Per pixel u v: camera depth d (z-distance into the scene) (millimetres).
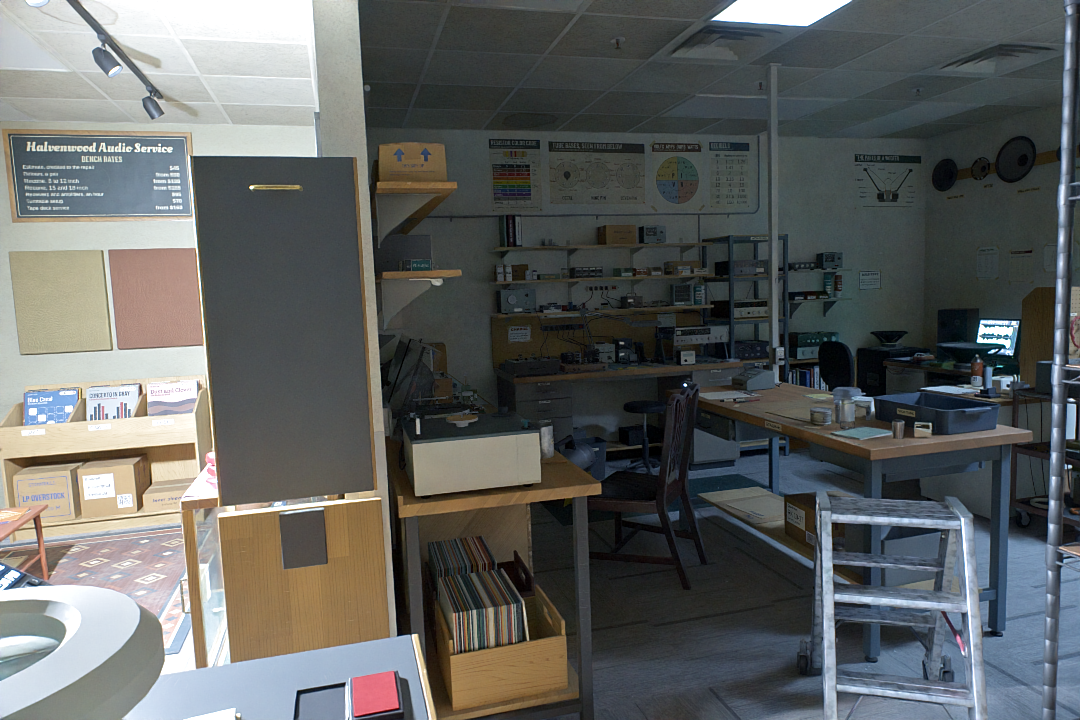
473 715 2351
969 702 2024
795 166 6414
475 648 2378
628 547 4100
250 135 5212
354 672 1060
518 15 3311
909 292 6857
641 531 4357
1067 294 1436
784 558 3850
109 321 5054
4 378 4936
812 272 6462
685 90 4716
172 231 5132
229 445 1926
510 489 2286
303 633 2052
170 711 978
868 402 3358
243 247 1892
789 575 3627
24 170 4853
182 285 5130
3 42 3380
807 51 3998
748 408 3562
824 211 6533
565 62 4030
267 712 966
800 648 2706
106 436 4684
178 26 3284
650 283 6142
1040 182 5693
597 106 5044
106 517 4735
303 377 1961
